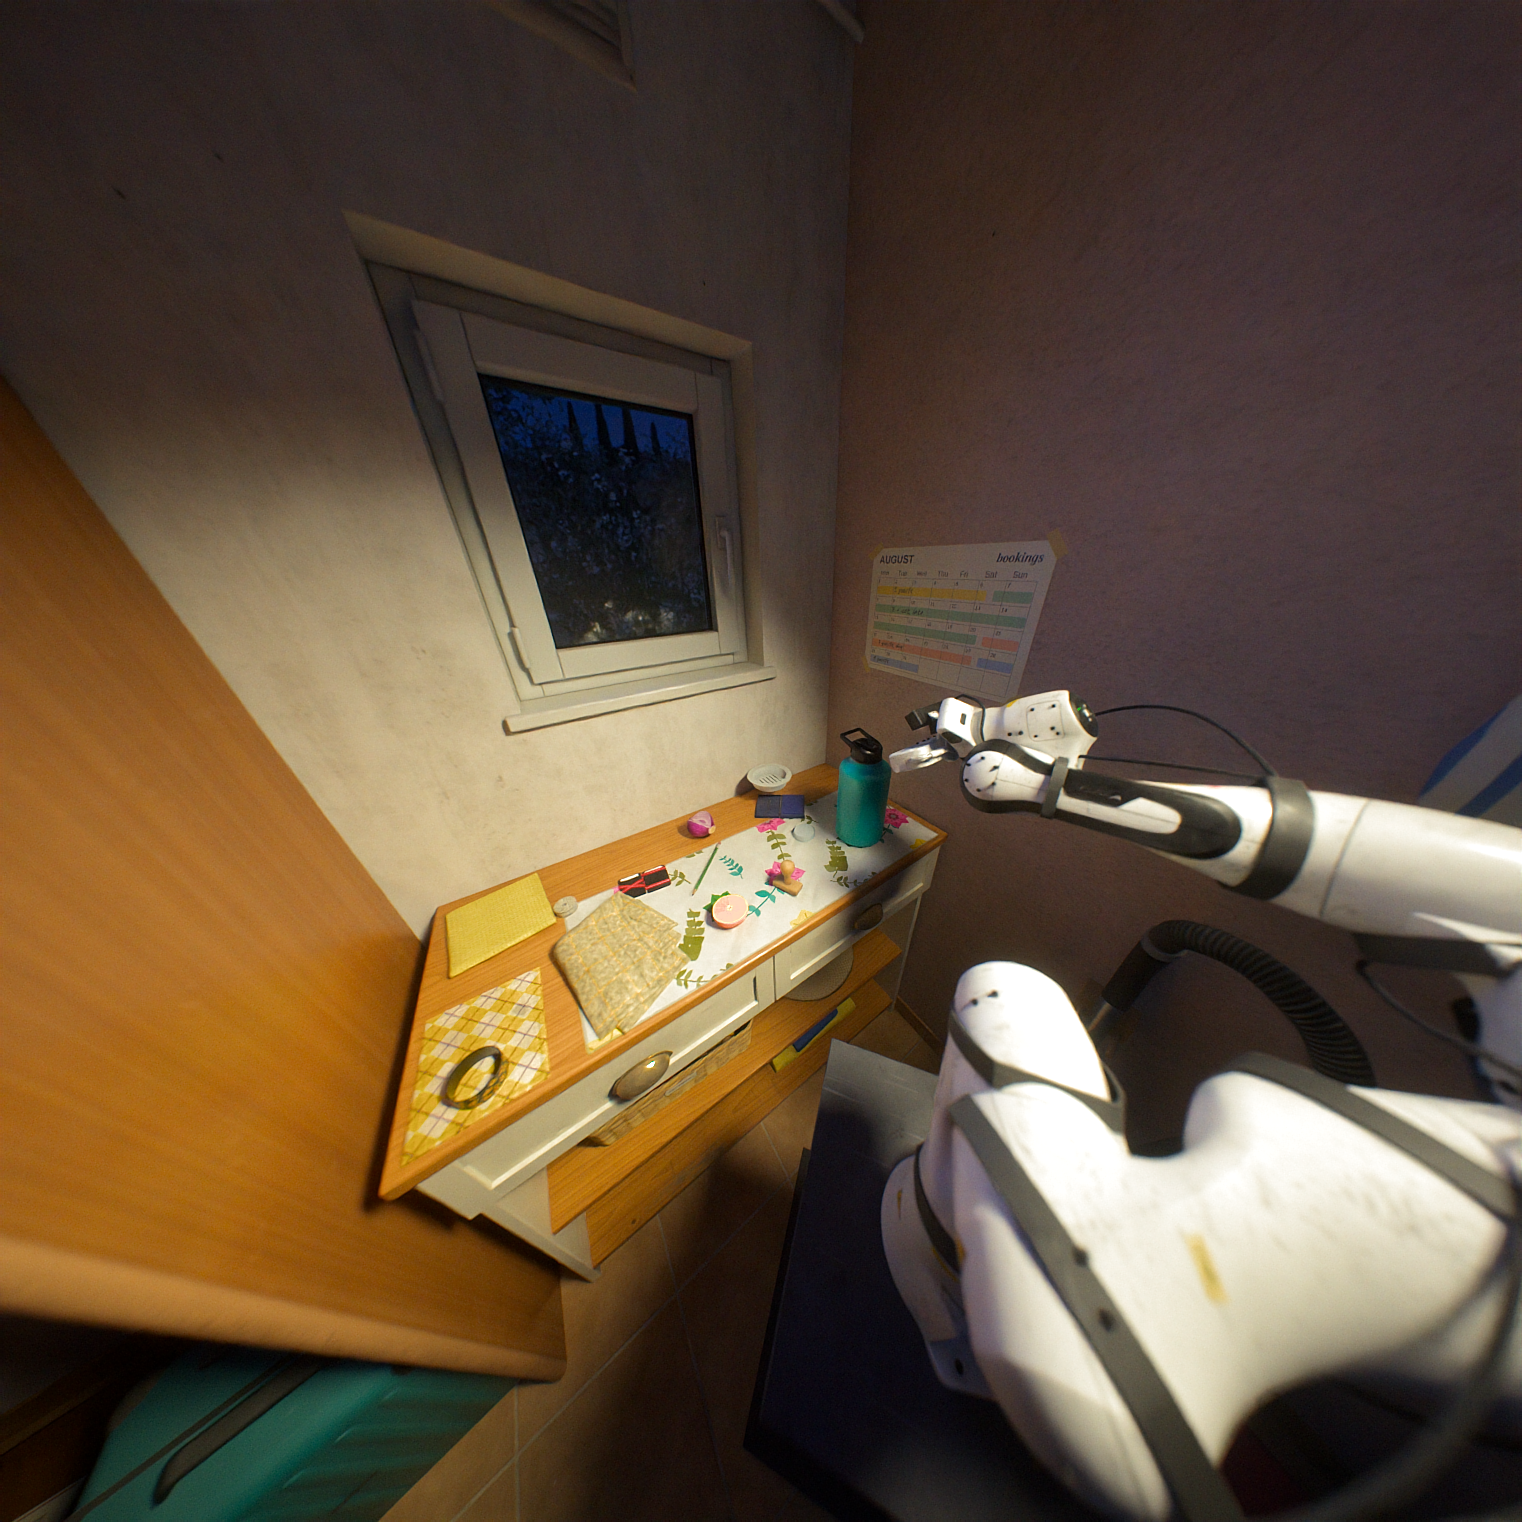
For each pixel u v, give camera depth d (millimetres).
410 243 473
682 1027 633
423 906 760
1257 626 454
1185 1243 171
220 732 466
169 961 336
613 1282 842
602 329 651
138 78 338
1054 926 786
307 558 508
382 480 521
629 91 511
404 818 686
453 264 508
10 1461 585
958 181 569
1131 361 478
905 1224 373
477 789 738
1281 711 457
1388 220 325
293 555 500
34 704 301
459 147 452
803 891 784
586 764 847
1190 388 445
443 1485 642
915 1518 283
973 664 776
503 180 480
